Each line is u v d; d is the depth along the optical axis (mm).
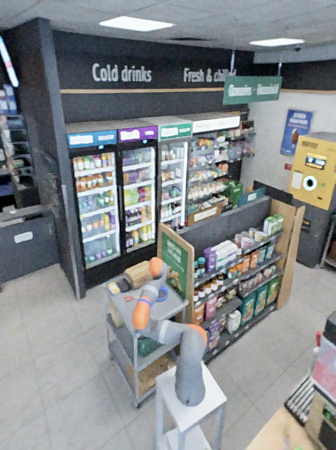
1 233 3780
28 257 4108
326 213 4265
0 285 3987
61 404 2715
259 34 3134
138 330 1926
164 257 2906
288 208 3334
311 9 2077
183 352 1768
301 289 4227
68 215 3408
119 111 4178
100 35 3644
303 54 4791
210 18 2275
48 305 3817
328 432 1534
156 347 2600
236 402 2762
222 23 2492
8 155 5312
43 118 3353
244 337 3428
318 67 4622
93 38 3651
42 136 3634
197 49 4692
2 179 6016
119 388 2850
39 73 2954
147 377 2749
